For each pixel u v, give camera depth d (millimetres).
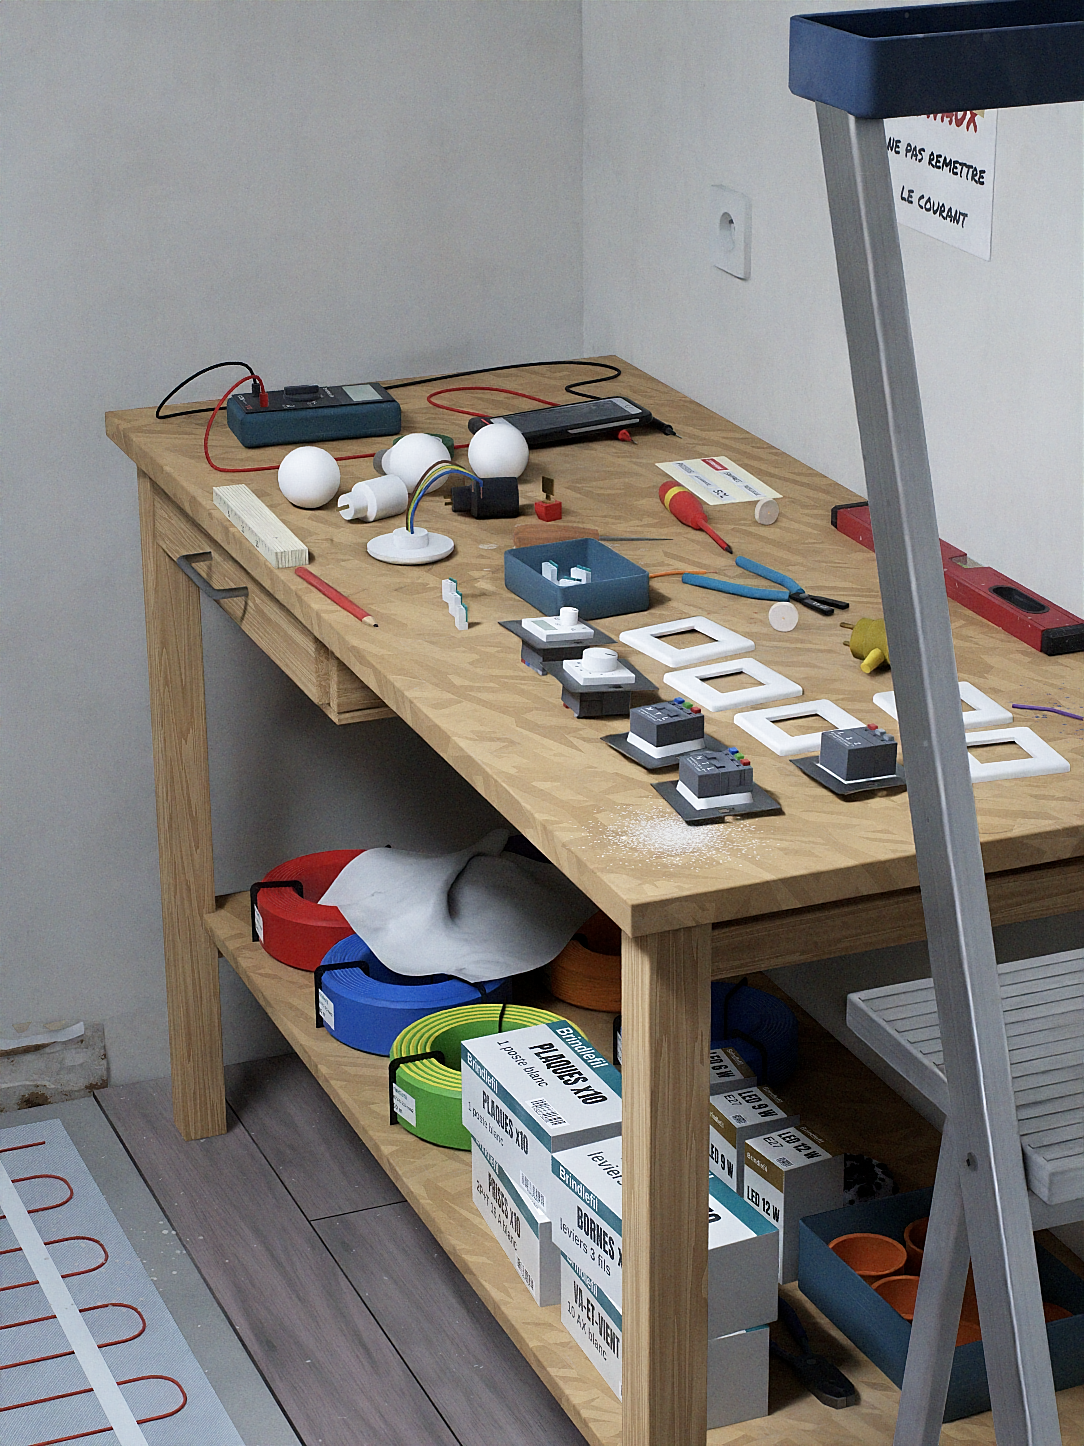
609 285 3638
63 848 3695
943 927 1830
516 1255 2860
